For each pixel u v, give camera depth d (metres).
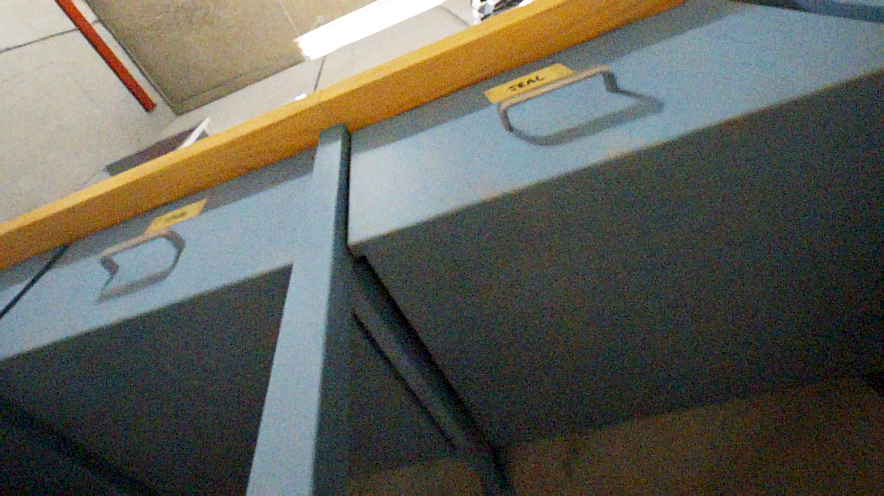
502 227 0.228
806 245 0.232
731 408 0.366
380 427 0.330
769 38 0.224
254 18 2.525
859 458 0.311
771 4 0.268
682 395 0.304
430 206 0.223
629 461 0.364
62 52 2.147
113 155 2.171
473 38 0.329
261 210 0.304
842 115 0.193
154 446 0.347
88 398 0.313
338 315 0.183
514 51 0.332
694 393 0.303
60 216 0.420
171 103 2.789
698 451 0.351
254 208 0.312
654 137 0.196
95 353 0.286
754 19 0.246
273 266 0.237
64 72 2.103
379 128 0.342
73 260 0.377
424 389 0.285
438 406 0.295
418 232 0.219
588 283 0.249
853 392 0.343
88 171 1.983
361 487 0.435
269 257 0.246
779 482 0.318
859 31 0.199
